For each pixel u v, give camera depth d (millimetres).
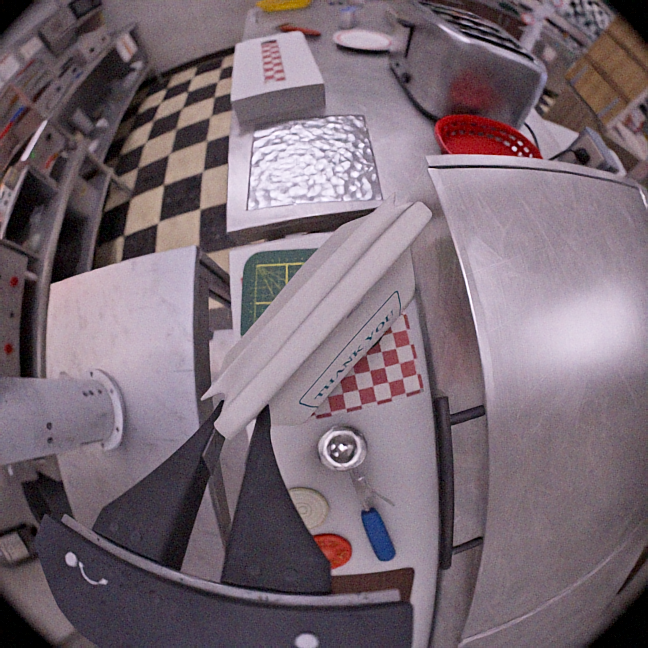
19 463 392
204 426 118
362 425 303
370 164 364
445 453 173
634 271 160
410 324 321
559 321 176
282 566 58
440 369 280
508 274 191
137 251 1360
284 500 84
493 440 172
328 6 535
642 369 141
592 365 162
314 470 295
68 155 849
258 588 51
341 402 309
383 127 379
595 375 160
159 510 69
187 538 72
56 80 503
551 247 187
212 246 1331
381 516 279
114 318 315
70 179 813
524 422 169
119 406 283
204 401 317
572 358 169
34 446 134
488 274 194
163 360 302
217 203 1379
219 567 246
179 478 86
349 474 270
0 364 435
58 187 801
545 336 177
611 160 218
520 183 201
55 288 335
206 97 1604
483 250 198
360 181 359
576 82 596
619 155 819
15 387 134
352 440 295
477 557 155
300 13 520
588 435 151
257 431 119
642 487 98
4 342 472
